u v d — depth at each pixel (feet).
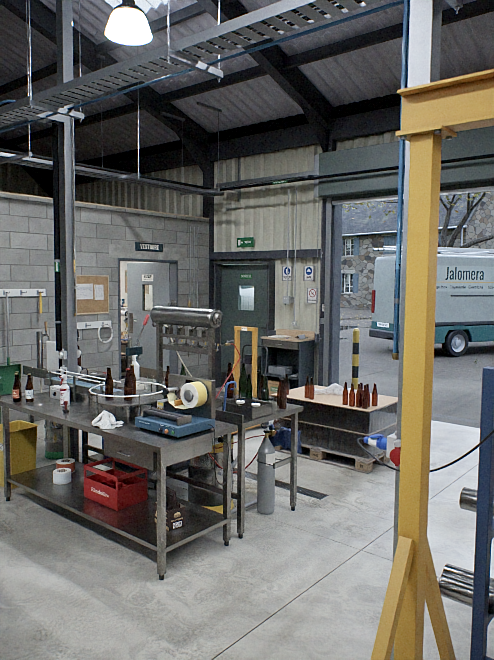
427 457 5.783
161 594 10.963
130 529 12.297
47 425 19.048
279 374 27.641
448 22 18.959
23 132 36.383
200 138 30.810
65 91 13.583
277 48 22.826
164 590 11.105
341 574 11.774
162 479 11.293
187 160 32.203
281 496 15.982
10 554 12.487
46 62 27.888
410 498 5.766
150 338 31.439
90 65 25.266
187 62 11.368
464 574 8.547
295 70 23.967
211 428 12.527
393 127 24.237
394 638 5.538
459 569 8.651
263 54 22.400
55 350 17.938
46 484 14.923
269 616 10.281
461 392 31.257
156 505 12.624
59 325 16.858
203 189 28.928
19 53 27.550
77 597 10.832
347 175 24.223
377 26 20.601
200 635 9.714
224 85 25.333
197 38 10.726
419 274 5.574
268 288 29.008
